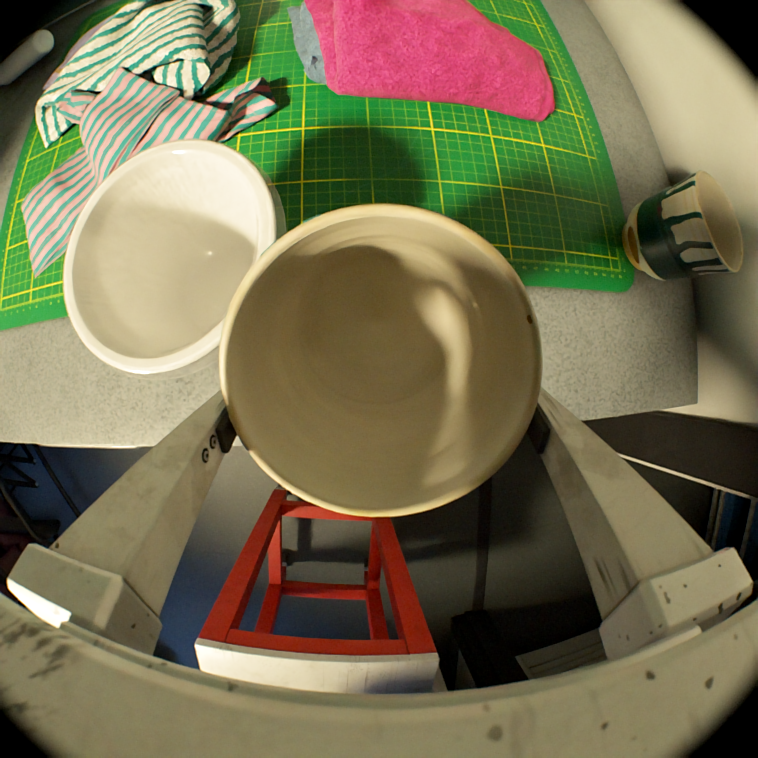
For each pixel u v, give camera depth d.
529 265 0.252
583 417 0.263
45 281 0.223
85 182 0.212
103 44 0.165
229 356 0.086
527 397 0.089
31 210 0.200
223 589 0.520
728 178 0.194
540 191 0.251
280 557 0.968
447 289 0.143
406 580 0.614
